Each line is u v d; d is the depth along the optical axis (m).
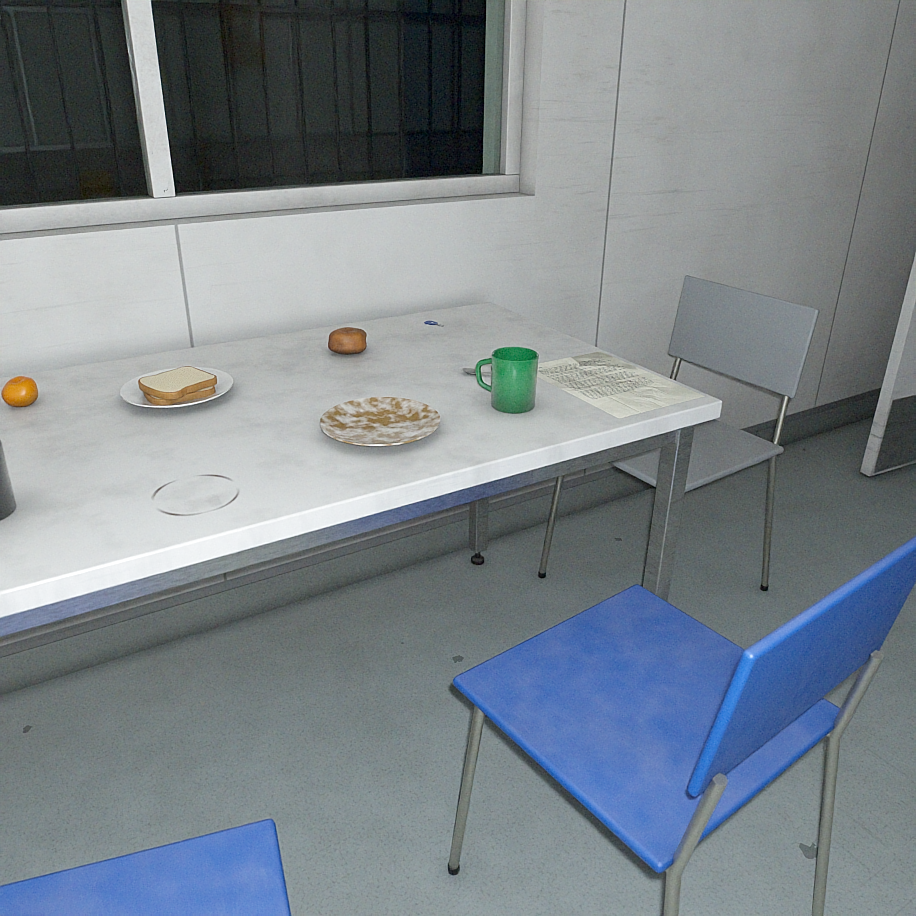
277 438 1.273
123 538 0.998
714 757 0.818
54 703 1.766
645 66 2.048
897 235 2.924
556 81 1.929
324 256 1.793
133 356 1.657
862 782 1.592
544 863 1.425
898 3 2.454
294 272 1.771
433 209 1.890
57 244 1.502
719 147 2.291
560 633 1.298
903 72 2.592
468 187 1.995
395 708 1.772
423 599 2.140
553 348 1.702
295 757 1.640
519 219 2.028
